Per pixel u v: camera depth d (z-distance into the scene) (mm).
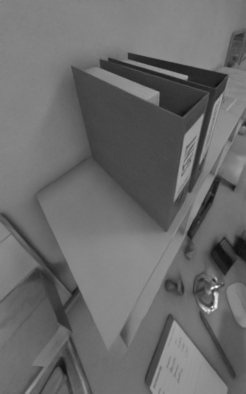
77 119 364
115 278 238
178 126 169
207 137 296
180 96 246
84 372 487
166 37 529
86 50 327
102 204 327
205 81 308
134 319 330
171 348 521
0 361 380
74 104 346
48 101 302
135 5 387
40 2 245
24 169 308
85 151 415
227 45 1128
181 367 493
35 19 247
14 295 376
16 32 234
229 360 510
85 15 303
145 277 240
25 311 422
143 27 432
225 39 1045
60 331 369
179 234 457
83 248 267
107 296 223
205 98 204
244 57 1775
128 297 223
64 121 341
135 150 251
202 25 710
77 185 361
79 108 359
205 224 833
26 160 306
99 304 217
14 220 326
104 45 356
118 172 336
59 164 366
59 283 498
